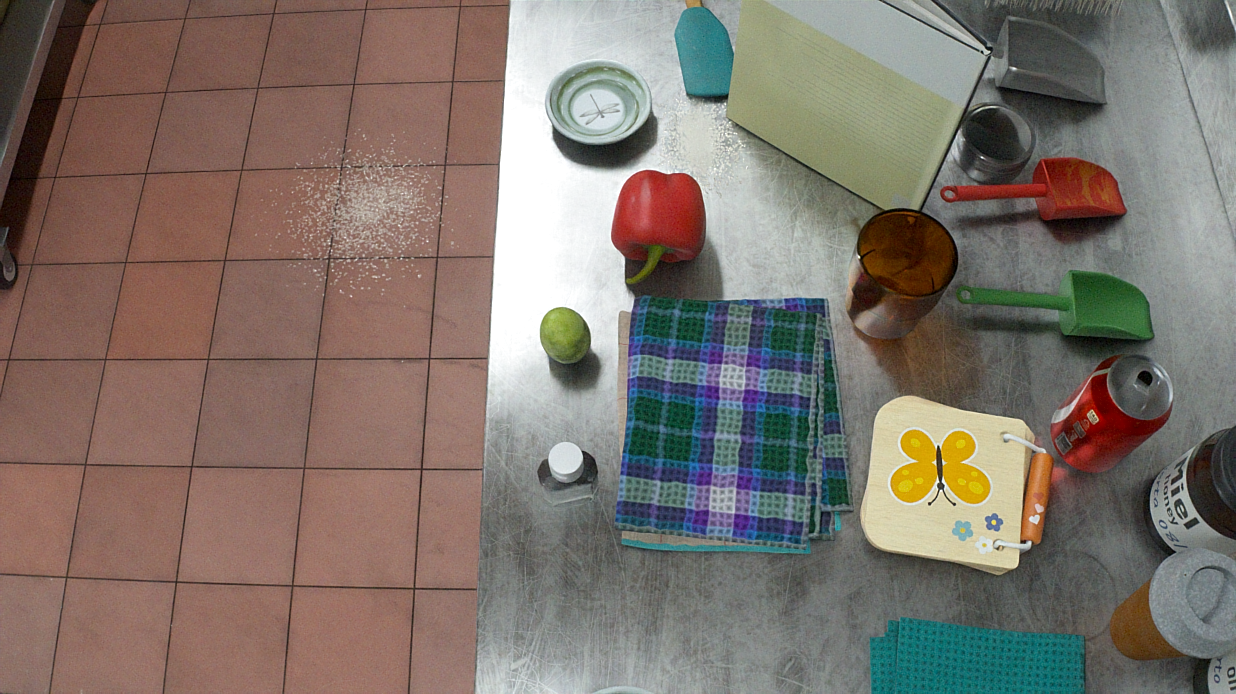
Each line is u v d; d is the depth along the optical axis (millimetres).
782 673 778
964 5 1045
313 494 1751
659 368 862
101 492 1751
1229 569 681
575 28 1031
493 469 846
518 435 858
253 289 1911
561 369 881
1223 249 927
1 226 1976
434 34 2153
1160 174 961
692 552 817
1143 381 797
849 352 886
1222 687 718
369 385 1831
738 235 933
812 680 776
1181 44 1011
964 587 803
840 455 842
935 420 830
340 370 1843
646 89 971
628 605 801
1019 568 809
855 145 895
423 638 1652
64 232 1968
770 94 914
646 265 890
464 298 1900
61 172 2026
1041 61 1011
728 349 870
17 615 1660
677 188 862
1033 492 801
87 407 1816
